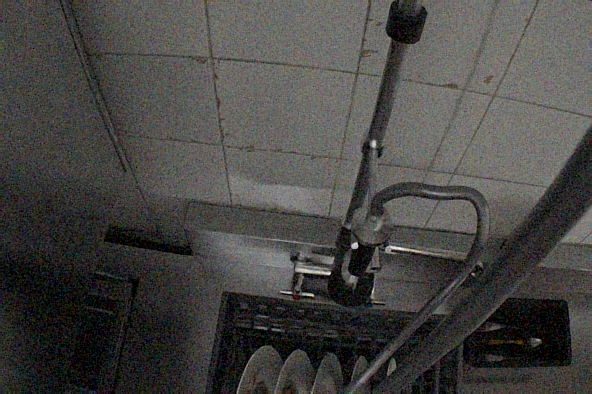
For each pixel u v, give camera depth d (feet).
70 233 1.726
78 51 1.585
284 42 1.970
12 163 1.263
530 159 2.425
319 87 2.185
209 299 3.320
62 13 1.400
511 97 2.057
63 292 1.685
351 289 2.087
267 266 3.486
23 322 1.372
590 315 3.330
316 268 3.176
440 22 1.768
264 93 2.259
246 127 2.497
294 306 3.008
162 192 3.189
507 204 2.838
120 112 2.483
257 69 2.126
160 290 3.329
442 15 1.737
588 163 0.325
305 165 2.735
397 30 1.406
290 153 2.652
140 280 3.358
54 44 1.397
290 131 2.487
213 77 2.196
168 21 1.912
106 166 2.025
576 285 3.319
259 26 1.906
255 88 2.235
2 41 1.094
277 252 3.255
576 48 1.727
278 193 3.028
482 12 1.686
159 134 2.625
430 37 1.844
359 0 1.737
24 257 1.379
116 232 3.881
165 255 3.482
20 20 1.160
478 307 0.554
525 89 1.996
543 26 1.675
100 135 1.915
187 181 3.028
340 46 1.955
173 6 1.839
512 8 1.637
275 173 2.839
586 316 3.326
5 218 1.250
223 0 1.799
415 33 1.404
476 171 2.587
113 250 3.472
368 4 1.748
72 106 1.618
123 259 3.438
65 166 1.630
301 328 3.244
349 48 1.959
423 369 0.806
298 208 3.162
